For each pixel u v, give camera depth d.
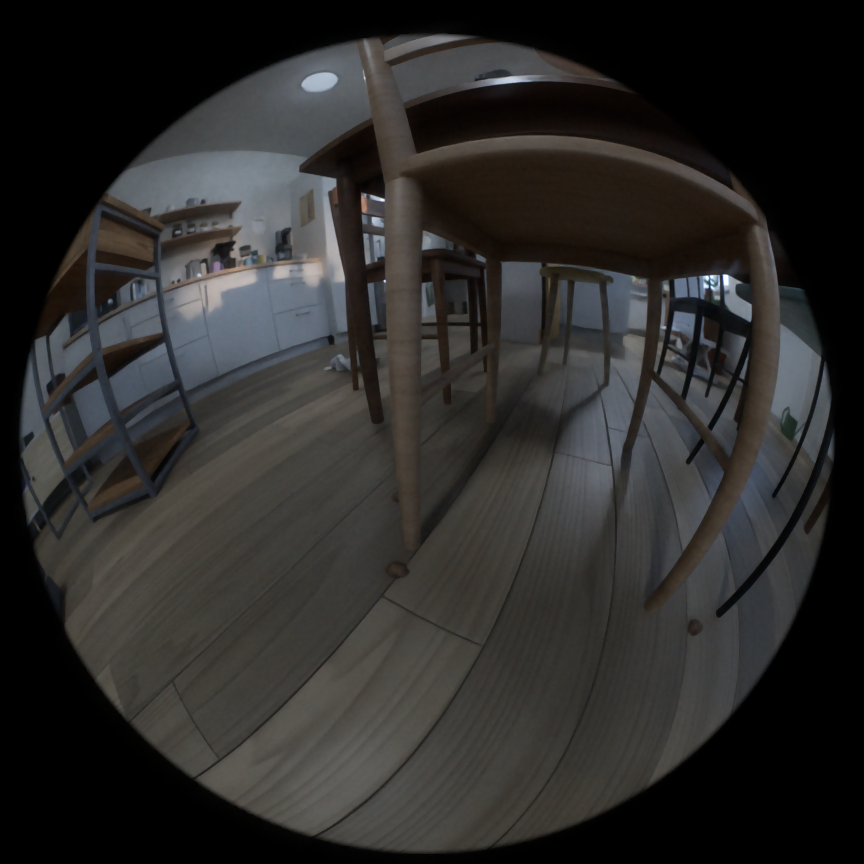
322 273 1.930
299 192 1.492
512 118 0.146
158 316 0.850
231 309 1.343
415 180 0.138
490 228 0.296
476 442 0.565
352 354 0.870
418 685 0.179
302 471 0.518
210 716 0.085
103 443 0.283
